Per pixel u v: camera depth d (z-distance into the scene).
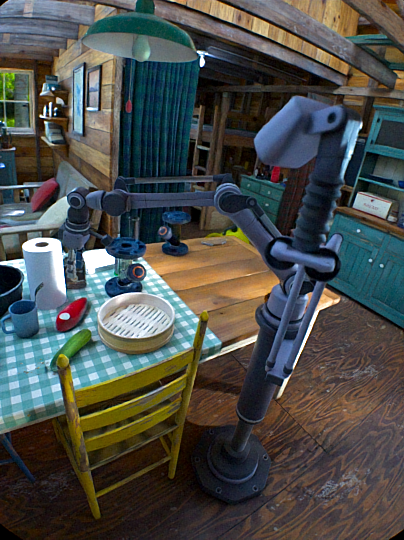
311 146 0.285
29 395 0.675
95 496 0.905
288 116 0.259
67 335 0.891
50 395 0.688
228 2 1.388
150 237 2.524
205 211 4.078
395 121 2.374
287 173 3.850
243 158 4.713
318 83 3.377
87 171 2.635
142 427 0.832
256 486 1.150
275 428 1.491
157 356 0.869
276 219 3.577
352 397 1.741
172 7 1.754
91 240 2.299
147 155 2.197
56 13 1.828
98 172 2.326
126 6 1.609
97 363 0.809
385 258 2.519
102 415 0.700
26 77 4.632
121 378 0.660
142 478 1.172
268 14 1.536
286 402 1.658
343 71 2.866
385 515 1.077
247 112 4.419
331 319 2.530
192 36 2.467
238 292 1.282
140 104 1.980
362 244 2.684
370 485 1.226
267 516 1.084
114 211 0.709
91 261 1.296
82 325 0.944
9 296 0.901
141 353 0.868
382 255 2.539
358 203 2.820
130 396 1.065
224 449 1.204
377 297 2.638
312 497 1.170
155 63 1.896
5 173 3.739
